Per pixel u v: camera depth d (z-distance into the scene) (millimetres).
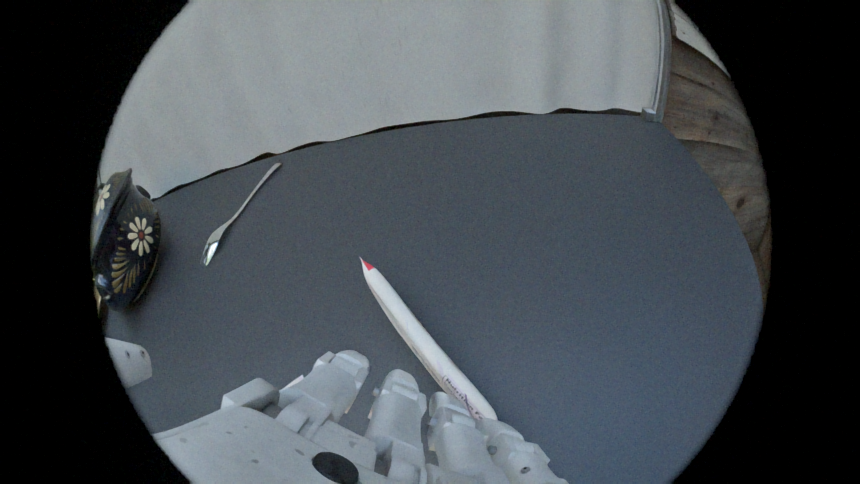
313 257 278
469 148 358
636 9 249
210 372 205
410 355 203
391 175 344
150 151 401
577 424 151
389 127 486
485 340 202
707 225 224
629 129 352
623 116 378
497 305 219
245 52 305
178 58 272
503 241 257
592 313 199
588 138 344
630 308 194
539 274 230
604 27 286
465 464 52
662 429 126
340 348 213
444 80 370
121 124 304
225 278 279
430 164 346
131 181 254
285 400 51
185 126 380
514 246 252
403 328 175
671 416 129
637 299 197
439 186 317
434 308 225
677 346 163
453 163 341
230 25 265
